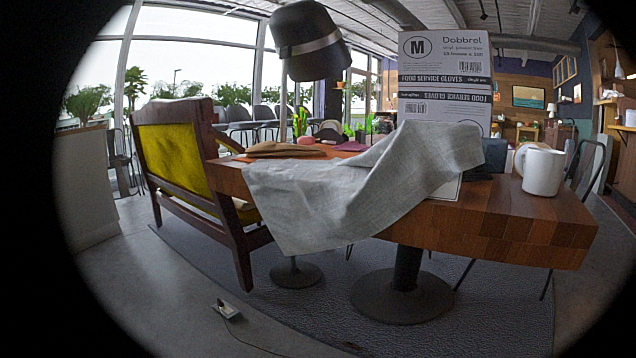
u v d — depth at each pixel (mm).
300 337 775
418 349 701
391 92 7606
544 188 394
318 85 5233
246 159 686
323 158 721
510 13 2856
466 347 676
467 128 390
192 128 844
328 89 5346
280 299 997
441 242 390
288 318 873
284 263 1273
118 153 2224
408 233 415
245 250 987
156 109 947
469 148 392
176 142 956
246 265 995
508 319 793
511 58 5637
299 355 673
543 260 309
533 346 585
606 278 871
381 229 435
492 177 521
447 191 397
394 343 744
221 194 866
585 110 2895
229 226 910
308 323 854
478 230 356
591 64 2341
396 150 423
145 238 1359
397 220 419
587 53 2381
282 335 775
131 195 2032
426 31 858
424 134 414
